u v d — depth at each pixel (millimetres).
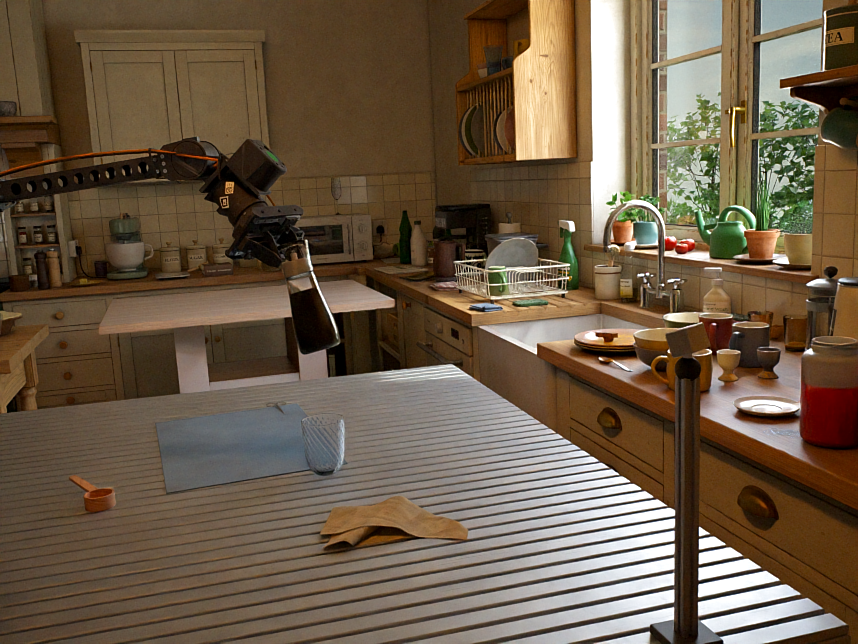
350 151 5061
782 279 2167
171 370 4415
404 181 5171
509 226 3762
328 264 4763
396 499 1345
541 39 3188
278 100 4901
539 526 1292
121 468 1660
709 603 1041
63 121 4607
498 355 2639
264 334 4519
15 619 1084
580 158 3282
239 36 4459
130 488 1545
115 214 4746
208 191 1296
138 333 4333
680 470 925
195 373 3310
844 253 1980
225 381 3352
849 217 1955
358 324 4526
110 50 4323
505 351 2573
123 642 1020
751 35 2530
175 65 4706
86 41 4276
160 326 3048
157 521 1384
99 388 4322
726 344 2005
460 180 4758
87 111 4633
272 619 1053
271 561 1219
